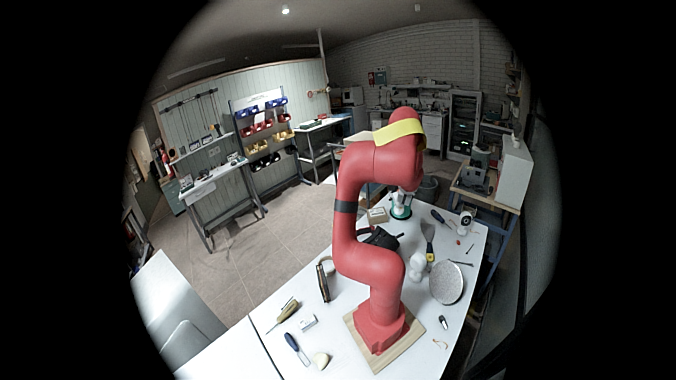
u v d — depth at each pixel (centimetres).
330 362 44.5
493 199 77.2
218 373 40.5
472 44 222.6
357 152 35.6
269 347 49.0
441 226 81.2
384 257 35.2
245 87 221.3
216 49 211.6
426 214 90.2
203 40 162.4
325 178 324.6
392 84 366.0
